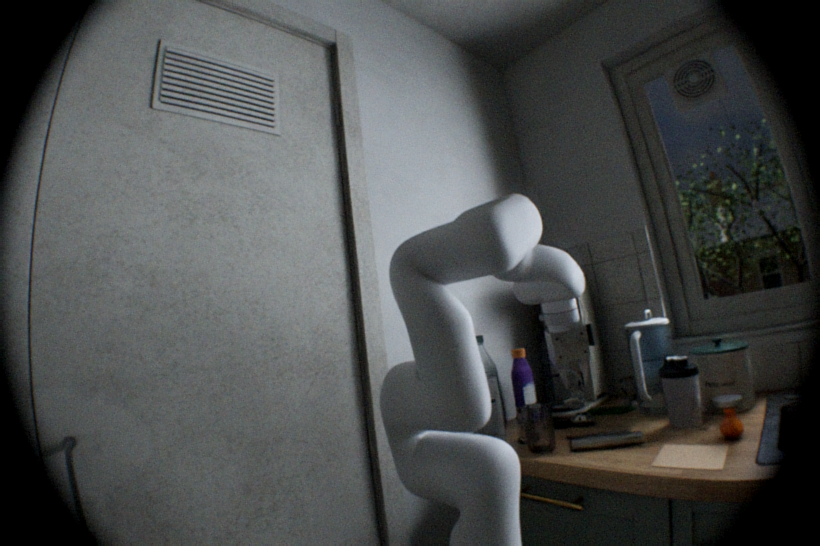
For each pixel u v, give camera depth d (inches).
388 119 40.74
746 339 35.85
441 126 46.84
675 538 22.04
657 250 45.46
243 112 29.39
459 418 17.03
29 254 18.54
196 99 26.95
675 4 40.04
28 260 18.45
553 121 54.34
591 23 49.10
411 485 19.16
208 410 23.63
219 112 28.02
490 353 43.64
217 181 27.21
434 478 18.02
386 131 40.13
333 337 30.87
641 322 36.46
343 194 34.80
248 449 24.69
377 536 29.35
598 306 48.85
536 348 50.25
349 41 38.57
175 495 21.09
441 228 19.12
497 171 53.31
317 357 29.57
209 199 26.57
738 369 30.65
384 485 30.09
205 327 24.67
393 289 18.81
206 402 23.66
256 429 25.36
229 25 30.21
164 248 23.93
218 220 26.72
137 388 21.20
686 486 20.83
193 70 27.26
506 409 43.44
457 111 49.98
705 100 40.98
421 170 42.51
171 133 25.55
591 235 50.01
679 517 22.08
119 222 22.35
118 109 23.31
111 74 23.23
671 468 22.80
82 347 19.68
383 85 41.42
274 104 31.58
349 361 31.37
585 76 50.25
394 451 19.63
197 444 22.69
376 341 32.82
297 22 34.46
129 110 23.80
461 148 48.66
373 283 33.95
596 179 49.45
